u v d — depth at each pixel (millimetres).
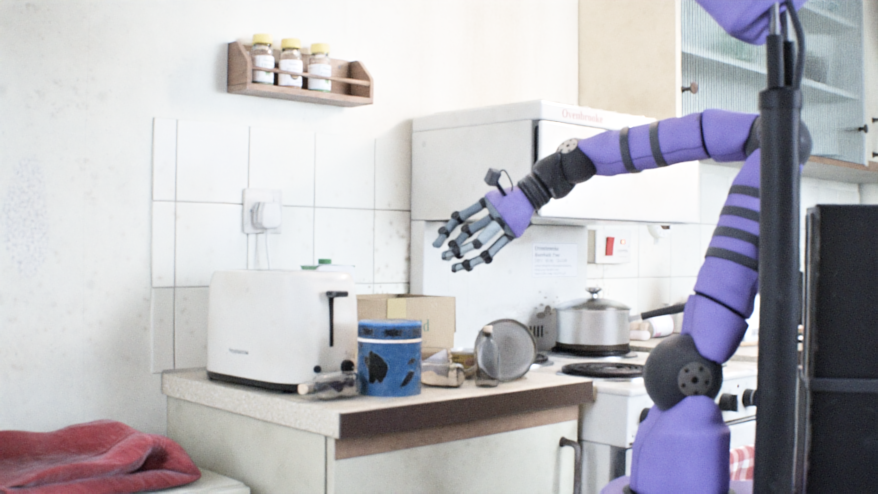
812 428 1312
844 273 1315
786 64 1262
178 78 1827
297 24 2003
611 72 2508
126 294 1764
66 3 1676
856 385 1296
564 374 1933
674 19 2368
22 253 1634
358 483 1480
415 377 1583
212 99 1876
